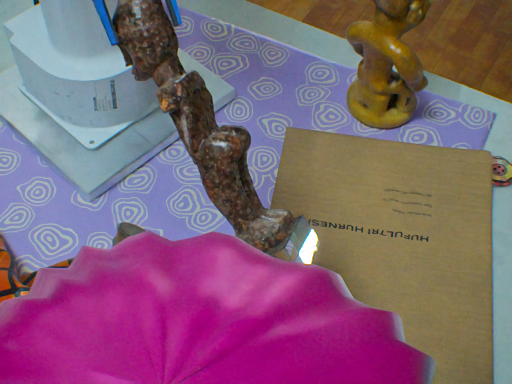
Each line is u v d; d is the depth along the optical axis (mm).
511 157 771
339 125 796
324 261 693
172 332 241
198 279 259
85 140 759
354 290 675
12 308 267
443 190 741
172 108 494
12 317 262
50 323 247
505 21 2085
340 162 762
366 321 261
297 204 731
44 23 759
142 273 262
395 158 765
